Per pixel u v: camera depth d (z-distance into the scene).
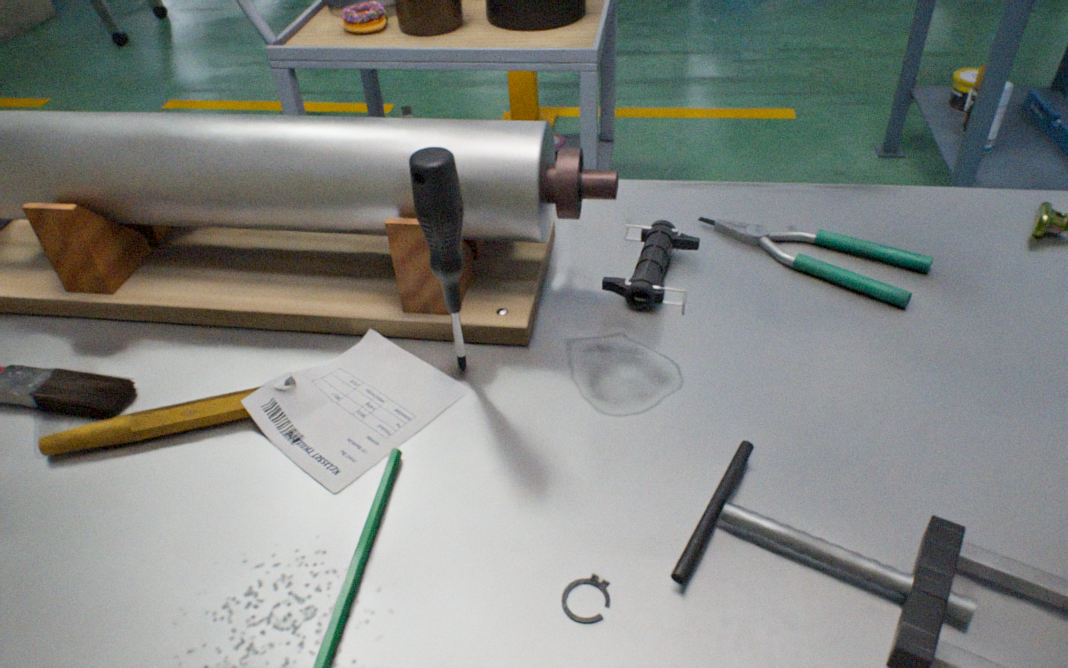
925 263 0.572
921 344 0.520
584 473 0.453
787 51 3.266
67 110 3.230
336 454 0.475
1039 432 0.457
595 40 1.708
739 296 0.571
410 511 0.440
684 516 0.426
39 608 0.406
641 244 0.630
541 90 3.118
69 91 3.387
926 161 2.514
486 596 0.396
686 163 2.600
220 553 0.426
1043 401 0.475
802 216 0.646
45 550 0.434
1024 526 0.409
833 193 0.671
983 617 0.373
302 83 3.303
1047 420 0.464
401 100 3.119
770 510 0.427
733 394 0.495
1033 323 0.530
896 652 0.348
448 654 0.374
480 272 0.582
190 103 3.206
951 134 2.174
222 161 0.530
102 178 0.548
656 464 0.455
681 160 2.617
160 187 0.543
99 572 0.421
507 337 0.539
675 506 0.432
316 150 0.520
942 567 0.374
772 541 0.412
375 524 0.427
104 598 0.409
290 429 0.492
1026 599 0.378
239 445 0.486
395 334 0.554
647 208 0.671
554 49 1.686
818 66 3.131
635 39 3.472
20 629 0.398
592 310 0.569
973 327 0.530
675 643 0.372
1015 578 0.373
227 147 0.530
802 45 3.306
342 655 0.377
